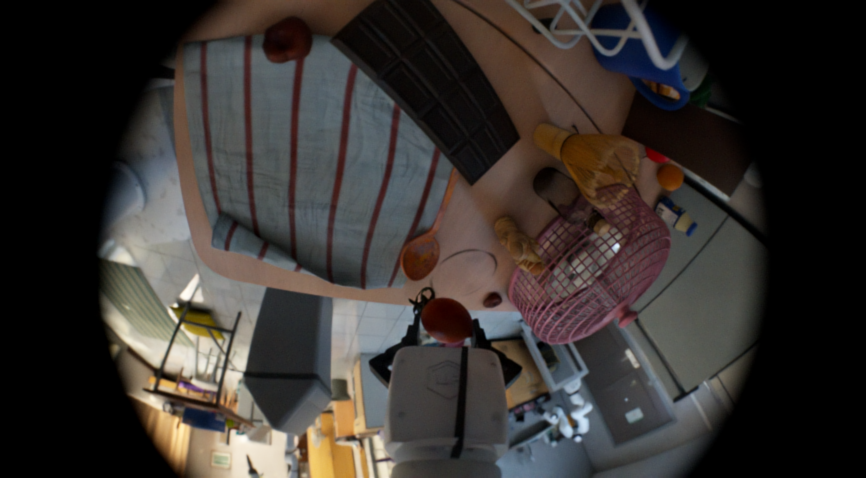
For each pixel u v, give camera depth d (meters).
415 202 0.218
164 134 0.164
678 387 0.378
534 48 0.130
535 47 0.129
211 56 0.073
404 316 1.708
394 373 0.167
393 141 0.171
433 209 0.229
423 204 0.222
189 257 0.826
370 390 1.774
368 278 0.271
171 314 1.036
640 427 1.495
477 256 0.301
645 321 0.547
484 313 2.012
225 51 0.076
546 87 0.157
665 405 1.346
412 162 0.188
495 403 0.140
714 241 0.362
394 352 0.213
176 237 0.281
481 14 0.108
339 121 0.147
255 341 0.792
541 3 0.074
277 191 0.169
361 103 0.142
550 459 1.759
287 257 0.203
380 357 0.207
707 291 0.369
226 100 0.101
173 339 0.791
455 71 0.129
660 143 0.155
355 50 0.098
